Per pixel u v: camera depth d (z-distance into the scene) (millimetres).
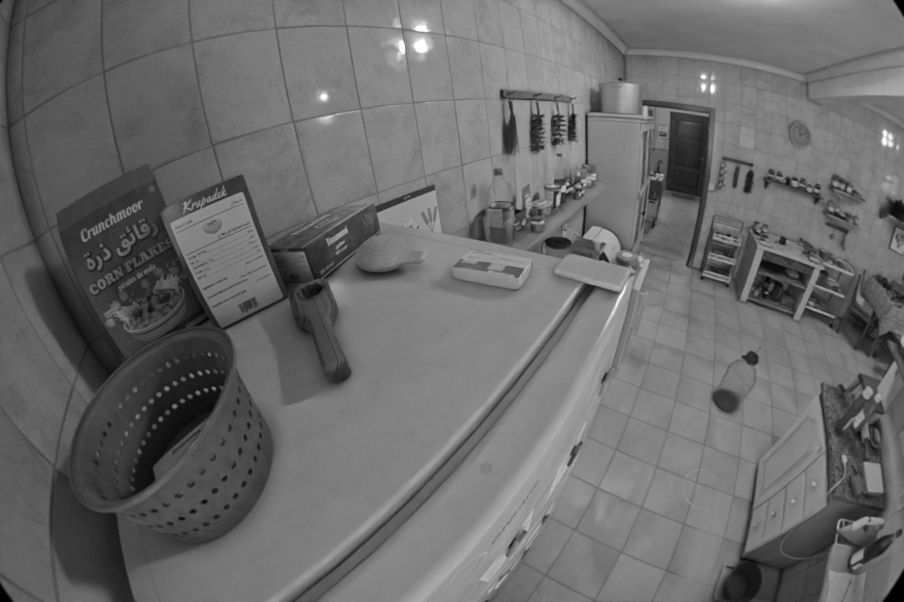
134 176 284
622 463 1603
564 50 1481
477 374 286
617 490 1459
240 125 508
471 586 248
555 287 395
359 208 614
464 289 420
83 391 260
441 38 821
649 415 1849
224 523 149
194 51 359
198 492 129
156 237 338
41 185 197
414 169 928
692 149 5674
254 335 387
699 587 762
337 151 713
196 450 132
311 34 533
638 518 1267
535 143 1421
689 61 2163
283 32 483
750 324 2303
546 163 1622
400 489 195
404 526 174
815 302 2047
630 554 1100
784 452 907
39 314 195
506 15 1008
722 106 2182
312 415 261
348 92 673
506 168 1322
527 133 1383
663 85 2550
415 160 919
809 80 1132
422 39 771
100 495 94
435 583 139
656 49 2311
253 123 528
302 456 222
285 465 214
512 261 427
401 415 255
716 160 2562
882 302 1033
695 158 5730
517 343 315
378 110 759
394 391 280
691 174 6006
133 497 88
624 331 2004
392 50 714
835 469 416
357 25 606
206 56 384
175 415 235
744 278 2582
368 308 410
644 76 2643
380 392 280
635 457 1611
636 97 1699
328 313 370
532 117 1368
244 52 442
